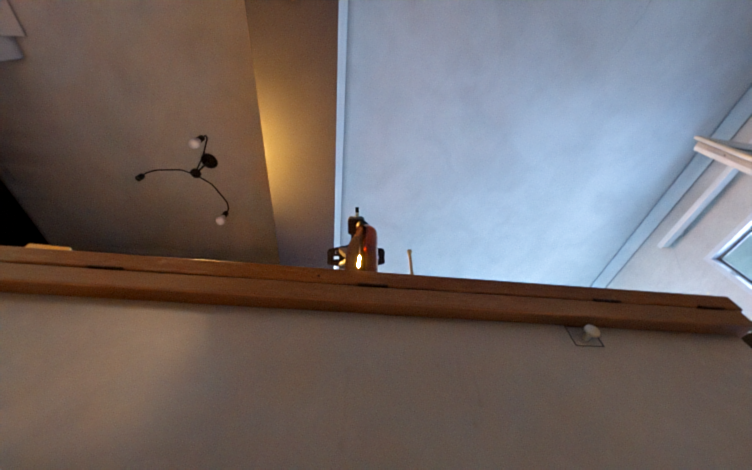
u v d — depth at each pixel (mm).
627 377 425
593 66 1885
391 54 1830
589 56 1851
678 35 1789
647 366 443
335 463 307
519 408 373
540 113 2059
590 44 1811
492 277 3063
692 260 2293
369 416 347
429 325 459
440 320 468
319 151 1650
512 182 2387
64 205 2465
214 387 353
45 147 2161
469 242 2769
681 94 1995
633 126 2123
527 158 2262
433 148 2204
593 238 2758
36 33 1741
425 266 2953
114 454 293
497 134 2145
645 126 2124
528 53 1836
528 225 2656
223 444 310
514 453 333
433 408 362
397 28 1749
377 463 311
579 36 1785
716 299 543
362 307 455
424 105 2016
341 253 702
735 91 1987
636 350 464
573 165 2303
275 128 1569
